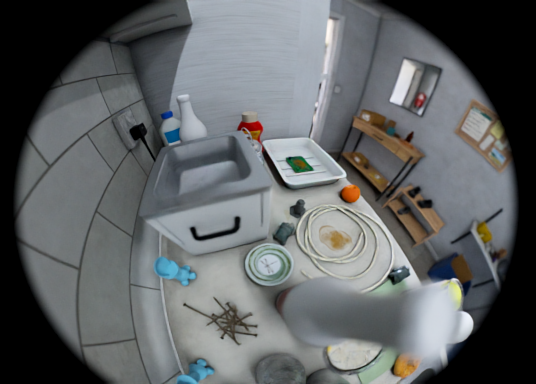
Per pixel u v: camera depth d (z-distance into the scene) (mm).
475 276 467
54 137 56
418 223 1230
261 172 193
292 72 375
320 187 449
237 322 204
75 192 102
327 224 364
